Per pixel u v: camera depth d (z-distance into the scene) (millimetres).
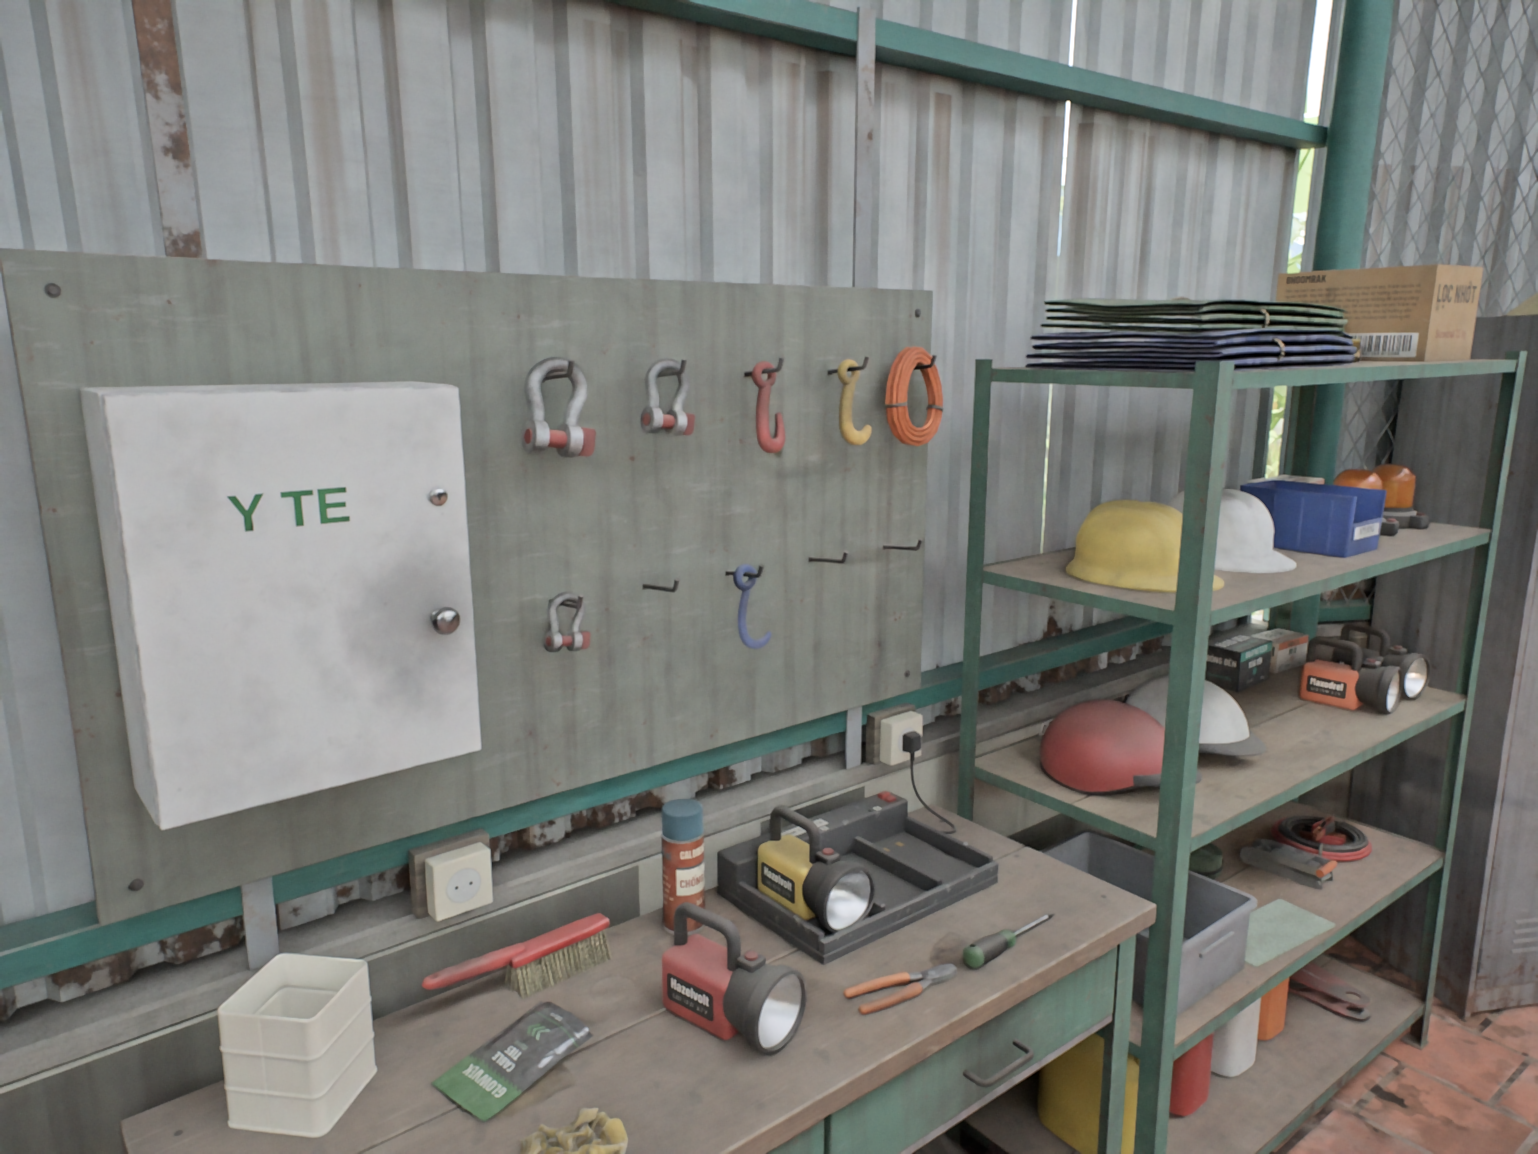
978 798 2328
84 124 1216
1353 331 2438
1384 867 2589
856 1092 1363
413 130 1434
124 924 1311
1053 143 2242
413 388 1243
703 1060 1386
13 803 1302
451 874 1508
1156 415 2677
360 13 1391
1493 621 2722
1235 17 2563
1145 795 2015
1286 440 3031
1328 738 2306
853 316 1844
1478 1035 2813
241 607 1167
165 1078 1369
